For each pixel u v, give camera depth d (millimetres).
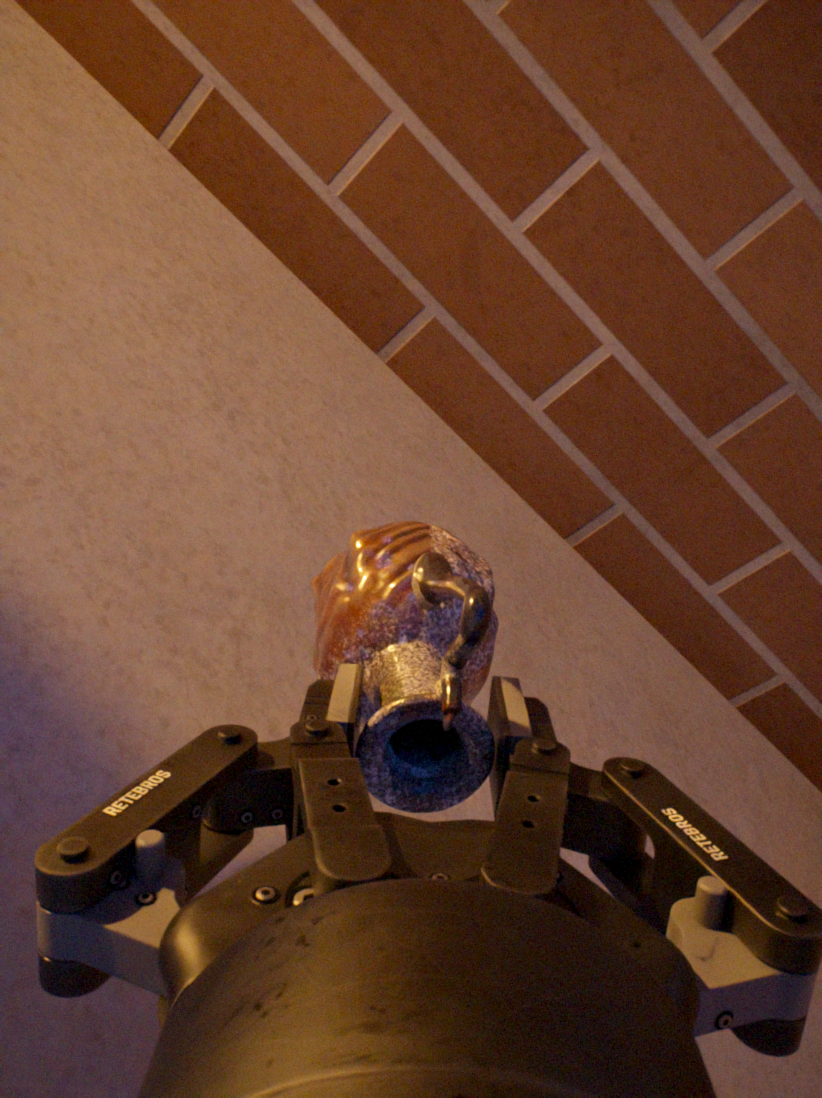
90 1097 266
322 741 197
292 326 614
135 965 147
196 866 180
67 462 399
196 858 179
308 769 175
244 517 465
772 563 810
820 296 685
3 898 279
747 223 669
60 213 498
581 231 695
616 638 705
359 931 105
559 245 704
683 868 170
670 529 813
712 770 695
